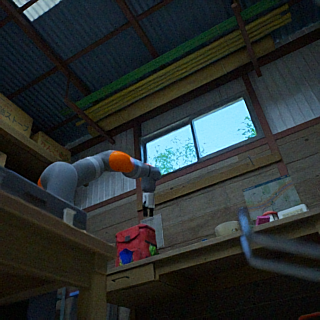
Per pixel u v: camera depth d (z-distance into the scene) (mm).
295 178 2227
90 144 3718
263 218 1670
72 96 3492
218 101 2982
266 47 2656
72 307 2485
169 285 1856
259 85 2954
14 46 3007
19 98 3470
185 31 3000
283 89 2791
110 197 3193
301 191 2158
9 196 546
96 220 2994
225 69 2799
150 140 3270
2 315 2578
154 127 3379
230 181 2477
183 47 2574
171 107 3359
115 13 2825
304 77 2728
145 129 3455
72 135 3963
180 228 2489
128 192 2967
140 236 2267
